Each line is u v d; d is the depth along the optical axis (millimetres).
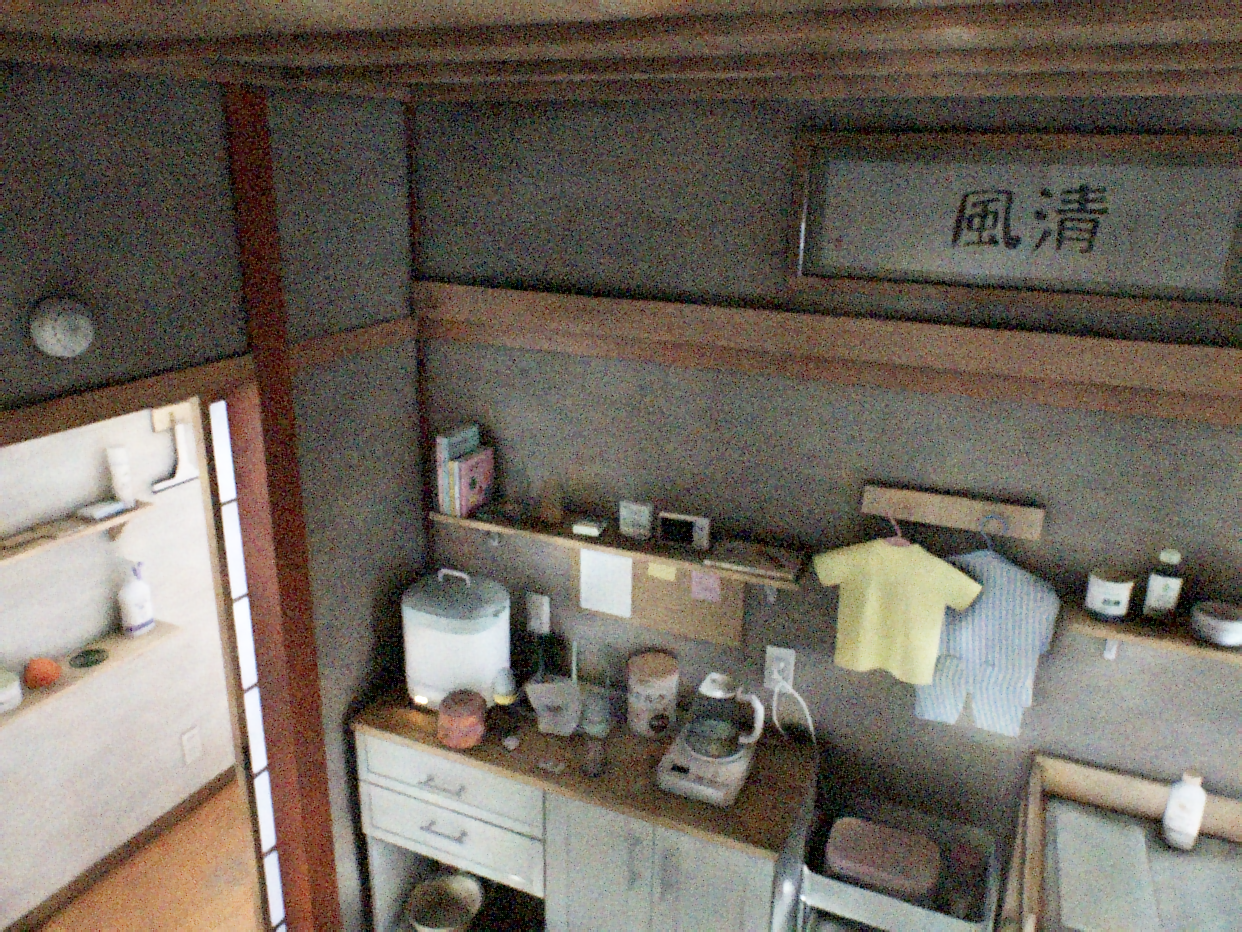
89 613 2855
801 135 1992
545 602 2646
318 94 2104
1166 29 1195
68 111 1585
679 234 2195
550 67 1720
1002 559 2044
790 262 2081
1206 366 1792
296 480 2197
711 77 2014
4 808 2693
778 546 2311
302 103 2064
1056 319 1917
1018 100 1837
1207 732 2018
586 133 2220
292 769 2356
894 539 2097
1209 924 1774
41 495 2658
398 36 1339
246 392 2062
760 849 2037
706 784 2166
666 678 2367
